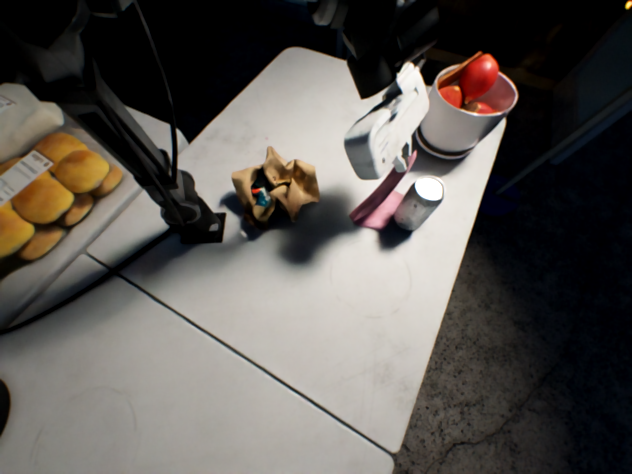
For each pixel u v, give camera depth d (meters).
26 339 0.449
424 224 0.530
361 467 0.365
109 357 0.434
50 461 0.375
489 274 1.235
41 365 0.431
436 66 1.930
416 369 0.417
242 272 0.494
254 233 0.529
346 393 0.404
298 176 0.557
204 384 0.414
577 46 2.002
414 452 0.951
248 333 0.446
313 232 0.528
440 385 1.041
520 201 1.407
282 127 0.659
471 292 1.200
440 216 0.538
